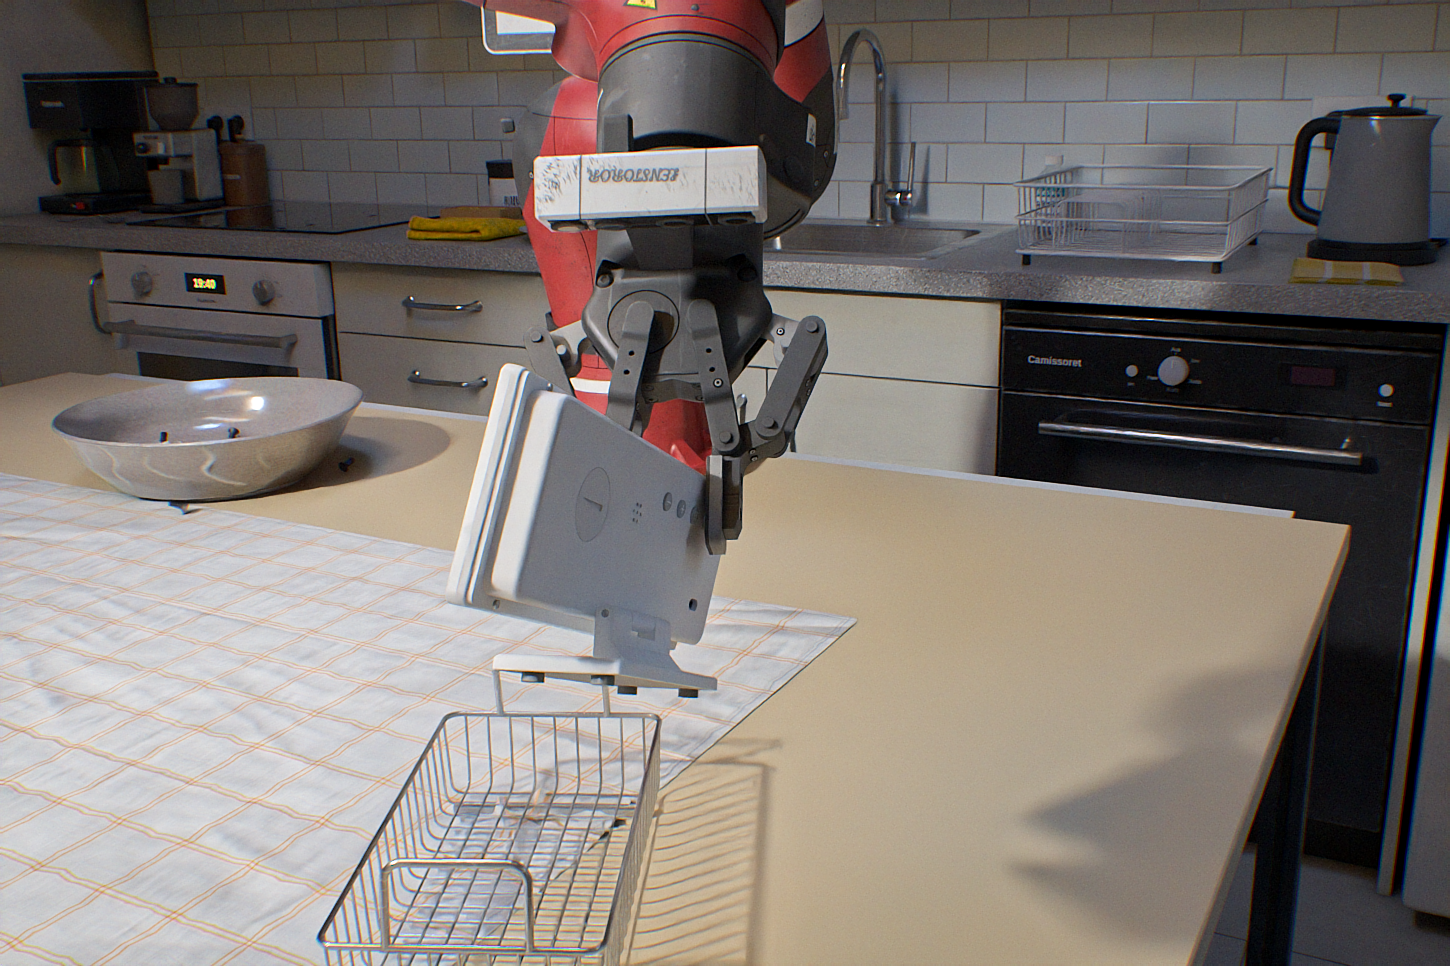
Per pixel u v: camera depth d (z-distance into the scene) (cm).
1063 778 81.8
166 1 356.9
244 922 69.5
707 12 64.2
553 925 68.8
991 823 77.2
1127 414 211.5
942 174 276.1
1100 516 128.4
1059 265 217.1
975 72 268.0
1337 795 211.7
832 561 118.3
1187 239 226.7
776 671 96.9
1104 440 208.5
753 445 59.7
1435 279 196.2
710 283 62.3
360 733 89.1
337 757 86.0
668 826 77.6
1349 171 210.0
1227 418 204.9
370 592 113.2
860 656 99.2
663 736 87.8
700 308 61.0
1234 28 245.5
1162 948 66.0
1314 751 211.6
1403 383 192.5
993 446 223.8
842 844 75.4
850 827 77.1
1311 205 247.1
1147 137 256.7
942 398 225.7
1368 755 208.0
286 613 109.2
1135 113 256.6
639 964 65.7
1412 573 203.8
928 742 86.5
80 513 135.5
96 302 311.7
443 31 320.9
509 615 48.4
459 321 266.5
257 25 345.4
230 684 96.7
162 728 90.4
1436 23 231.4
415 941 67.6
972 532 124.8
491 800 80.3
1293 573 113.3
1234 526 124.9
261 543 125.7
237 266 283.5
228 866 74.4
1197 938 66.8
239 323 287.4
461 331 266.9
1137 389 209.4
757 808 79.2
